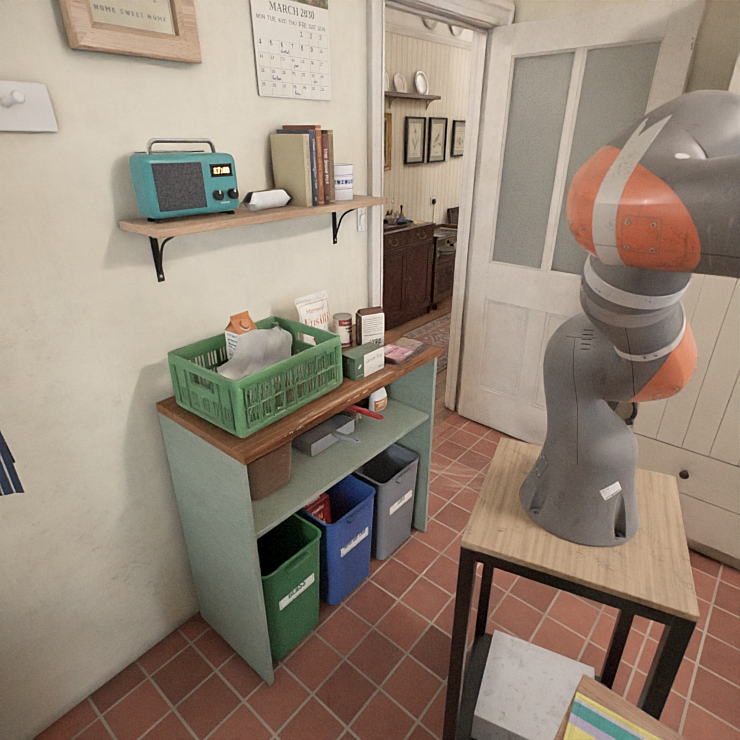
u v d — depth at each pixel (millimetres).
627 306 689
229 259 1539
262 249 1625
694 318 1813
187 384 1351
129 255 1305
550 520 1004
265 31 1418
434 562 2075
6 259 1108
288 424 1343
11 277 1124
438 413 3178
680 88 1889
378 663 1685
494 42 2279
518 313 2645
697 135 506
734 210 435
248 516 1315
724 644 1760
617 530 999
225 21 1332
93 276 1253
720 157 465
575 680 1385
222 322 1584
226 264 1536
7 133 1051
